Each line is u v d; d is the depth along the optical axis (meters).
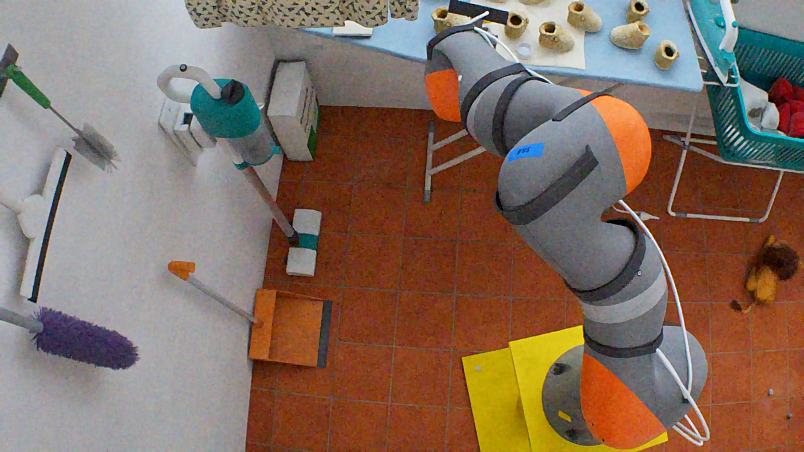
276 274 2.053
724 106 1.611
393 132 2.255
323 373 1.924
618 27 1.307
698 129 2.214
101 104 0.909
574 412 1.058
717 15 1.296
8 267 0.665
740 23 1.543
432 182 2.176
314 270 2.041
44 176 0.753
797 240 2.068
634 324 0.727
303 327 1.978
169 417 1.238
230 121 1.135
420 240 2.095
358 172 2.195
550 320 1.981
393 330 1.978
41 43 0.696
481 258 2.067
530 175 0.653
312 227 2.069
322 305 2.007
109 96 0.934
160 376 1.202
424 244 2.089
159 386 1.194
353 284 2.038
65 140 0.805
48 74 0.730
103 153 0.825
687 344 0.795
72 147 0.829
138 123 1.062
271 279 2.047
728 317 1.962
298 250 2.032
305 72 1.987
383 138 2.247
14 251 0.680
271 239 2.102
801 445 1.750
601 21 1.328
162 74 1.031
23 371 0.689
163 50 1.131
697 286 2.011
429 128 2.234
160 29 1.100
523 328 1.973
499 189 0.704
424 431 1.849
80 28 0.798
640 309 0.718
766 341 1.919
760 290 1.923
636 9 1.365
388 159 2.213
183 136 1.237
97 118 0.901
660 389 0.766
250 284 1.895
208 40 1.373
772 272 1.923
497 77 0.823
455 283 2.037
